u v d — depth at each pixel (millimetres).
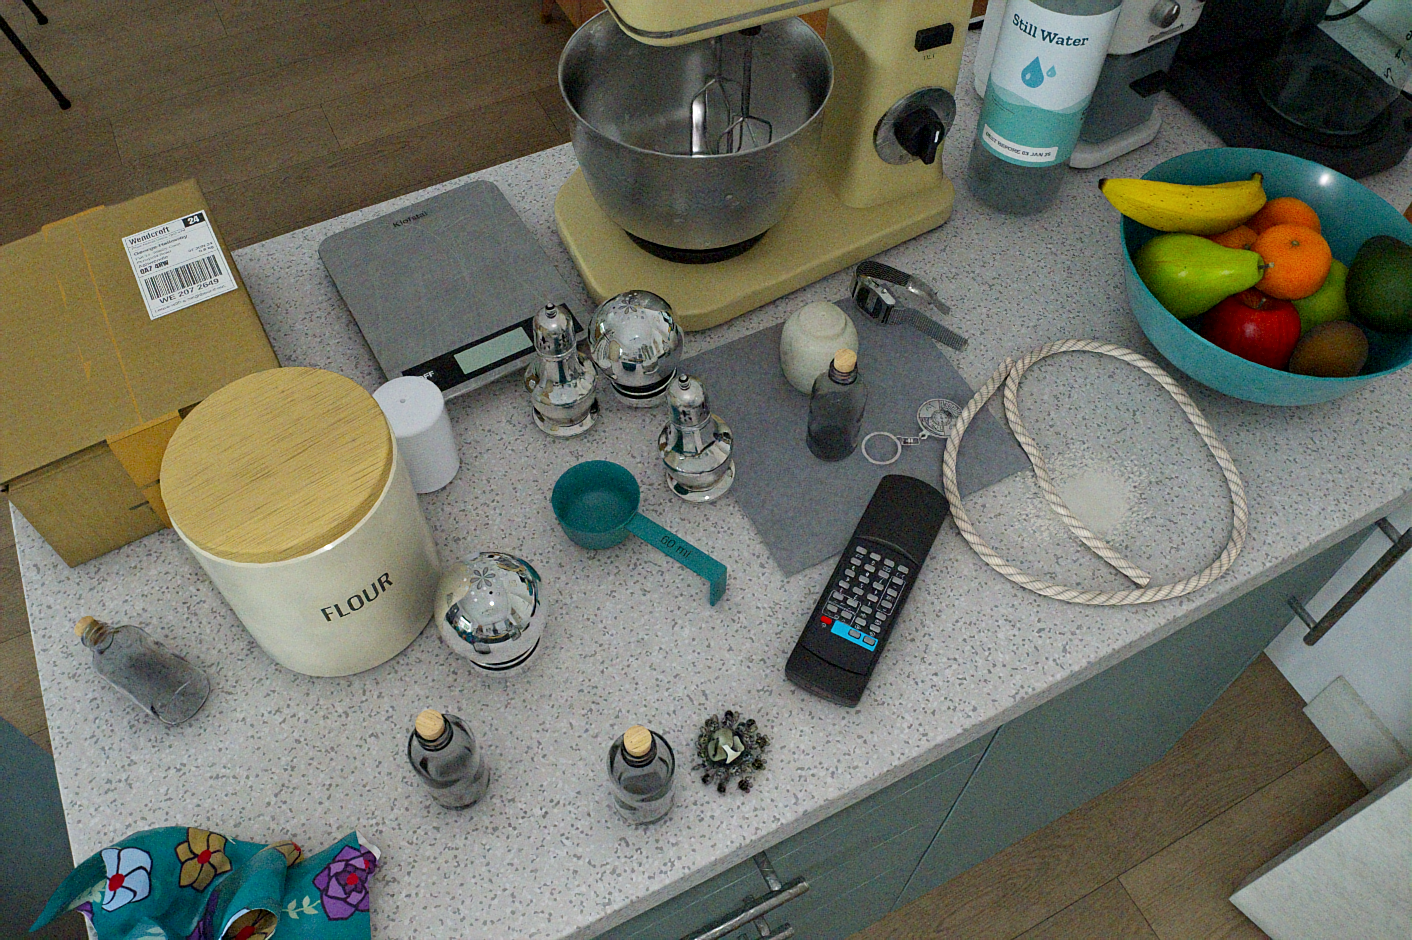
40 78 2432
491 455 847
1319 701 1655
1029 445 847
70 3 2744
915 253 975
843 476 834
